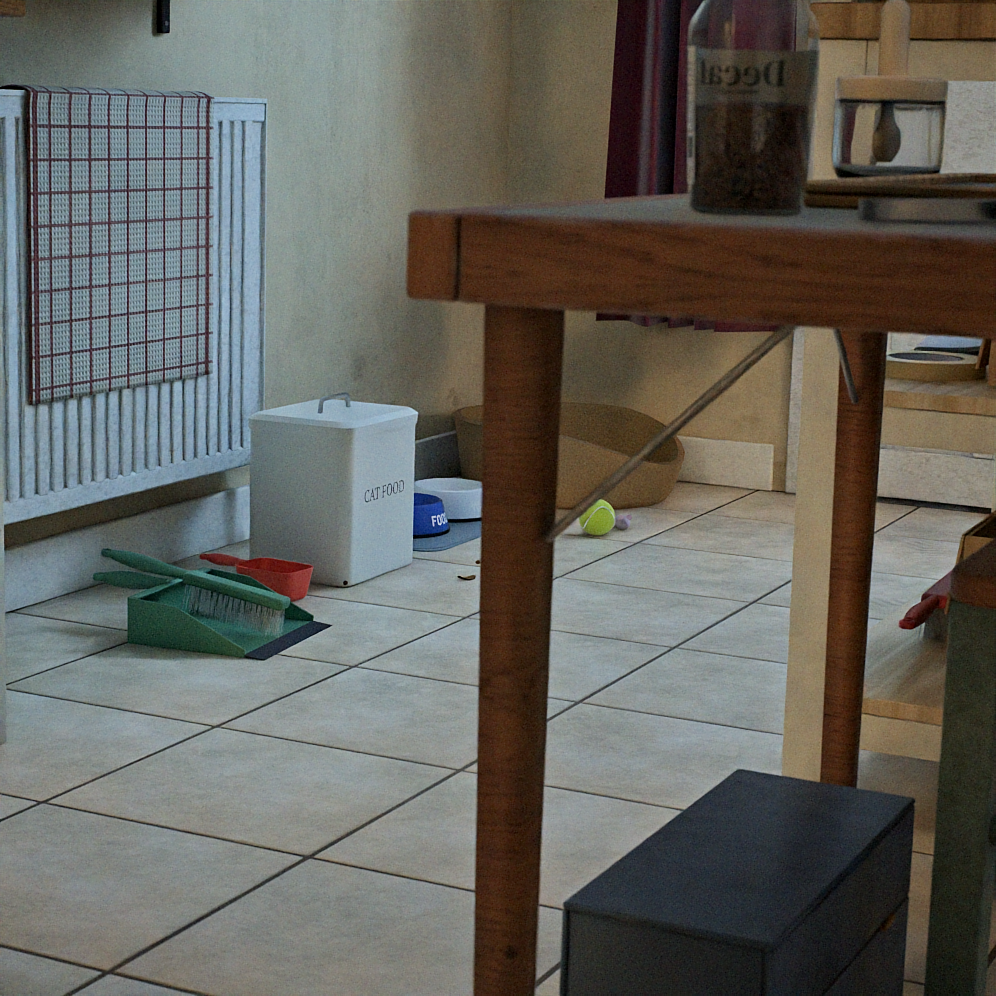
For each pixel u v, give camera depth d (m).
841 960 1.424
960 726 1.419
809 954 1.352
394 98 4.004
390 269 4.057
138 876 2.057
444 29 4.155
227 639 2.888
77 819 2.216
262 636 2.990
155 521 3.413
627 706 2.699
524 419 1.094
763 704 2.726
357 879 2.066
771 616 3.212
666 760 2.477
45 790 2.307
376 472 3.364
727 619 3.185
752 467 4.305
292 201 3.716
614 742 2.542
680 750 2.518
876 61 2.144
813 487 2.237
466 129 4.282
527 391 1.091
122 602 3.185
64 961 1.853
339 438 3.283
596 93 4.356
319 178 3.789
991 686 1.405
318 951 1.886
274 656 2.897
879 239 0.969
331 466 3.296
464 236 1.058
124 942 1.894
